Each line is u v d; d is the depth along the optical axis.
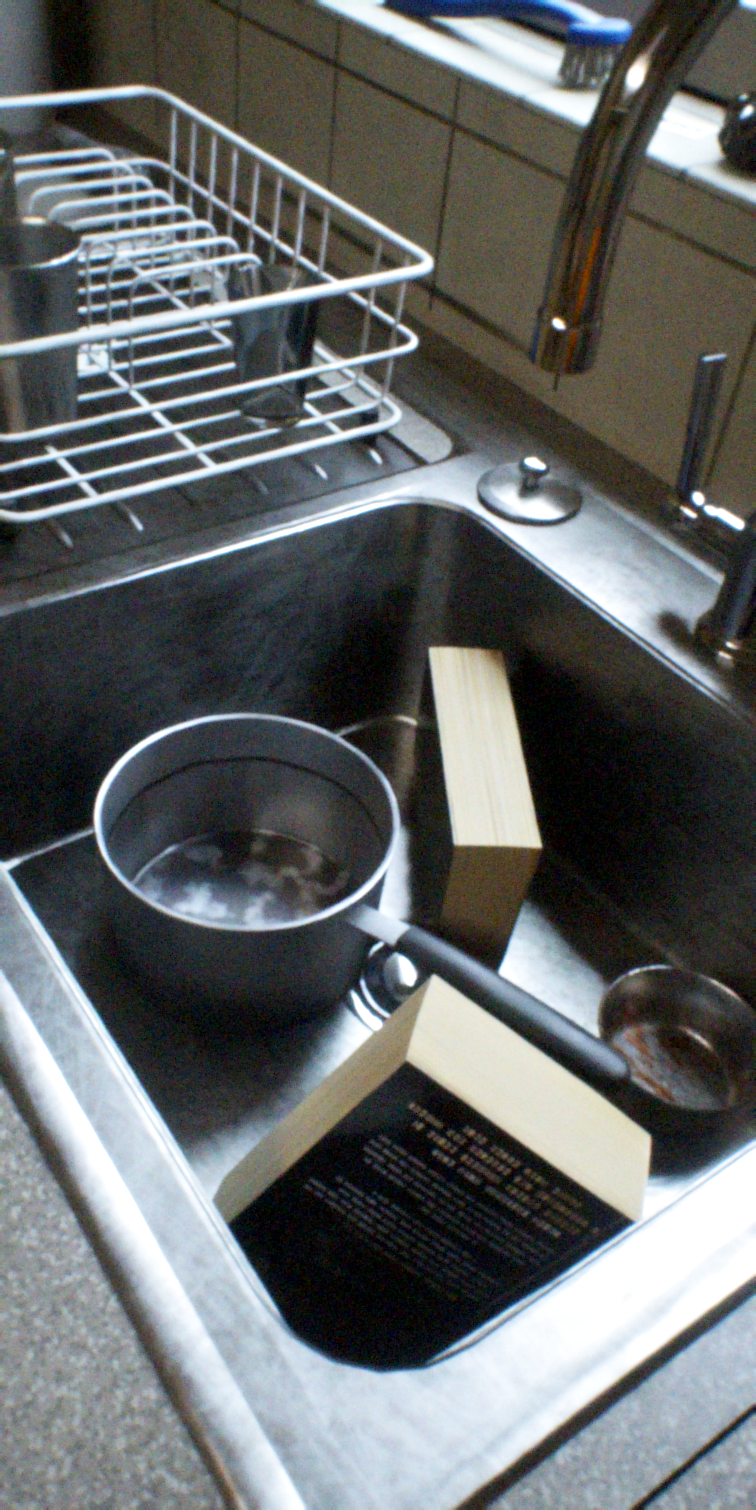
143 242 1.070
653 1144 0.662
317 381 0.917
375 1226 0.494
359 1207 0.491
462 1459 0.382
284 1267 0.523
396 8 0.979
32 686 0.715
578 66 0.848
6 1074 0.468
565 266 0.450
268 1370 0.398
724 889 0.703
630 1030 0.713
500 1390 0.399
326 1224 0.502
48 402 0.753
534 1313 0.417
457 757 0.712
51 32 1.378
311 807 0.779
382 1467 0.380
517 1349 0.408
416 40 0.919
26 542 0.736
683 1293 0.425
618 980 0.689
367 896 0.661
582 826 0.788
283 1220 0.508
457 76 0.884
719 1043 0.703
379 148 0.984
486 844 0.662
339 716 0.881
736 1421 0.406
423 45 0.911
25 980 0.499
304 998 0.684
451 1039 0.465
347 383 0.910
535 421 0.889
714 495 0.817
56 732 0.743
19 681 0.708
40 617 0.692
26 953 0.509
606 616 0.719
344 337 0.961
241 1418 0.386
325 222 0.845
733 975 0.717
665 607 0.726
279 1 1.028
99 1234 0.424
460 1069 0.457
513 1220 0.472
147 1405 0.390
